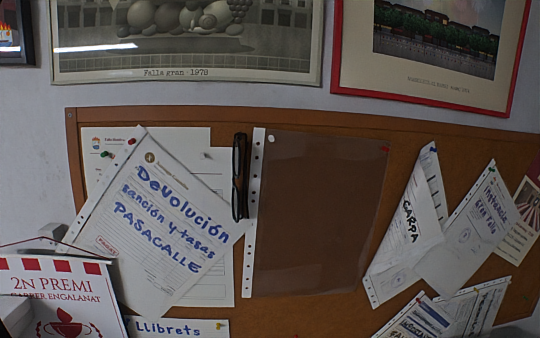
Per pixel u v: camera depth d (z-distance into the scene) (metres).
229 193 0.375
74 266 0.334
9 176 0.327
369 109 0.399
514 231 0.514
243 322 0.435
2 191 0.330
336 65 0.360
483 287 0.535
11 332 0.291
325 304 0.453
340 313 0.466
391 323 0.495
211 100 0.360
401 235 0.398
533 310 0.614
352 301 0.463
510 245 0.523
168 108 0.336
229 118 0.352
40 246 0.359
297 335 0.459
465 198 0.450
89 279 0.343
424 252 0.460
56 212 0.353
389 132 0.397
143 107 0.330
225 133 0.358
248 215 0.362
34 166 0.332
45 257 0.321
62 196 0.350
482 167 0.450
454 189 0.447
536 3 0.409
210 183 0.367
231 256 0.397
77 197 0.338
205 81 0.353
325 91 0.383
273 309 0.437
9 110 0.307
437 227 0.390
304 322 0.457
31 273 0.324
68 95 0.321
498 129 0.436
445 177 0.436
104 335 0.372
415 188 0.390
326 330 0.472
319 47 0.356
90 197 0.338
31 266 0.322
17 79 0.301
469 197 0.452
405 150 0.408
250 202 0.383
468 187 0.453
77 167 0.329
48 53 0.302
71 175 0.330
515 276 0.559
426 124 0.402
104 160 0.335
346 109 0.394
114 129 0.330
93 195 0.338
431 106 0.417
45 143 0.328
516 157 0.464
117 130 0.331
